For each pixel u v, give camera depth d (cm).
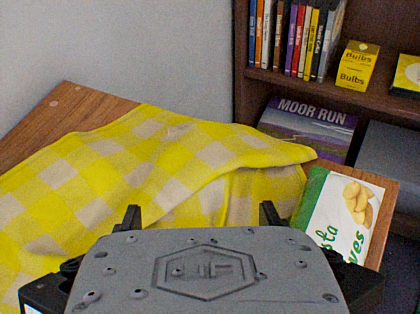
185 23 81.2
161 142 43.7
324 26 95.3
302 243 18.6
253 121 135.2
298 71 106.7
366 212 33.4
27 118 50.5
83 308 14.5
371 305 19.3
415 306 115.6
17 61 47.9
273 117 134.3
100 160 42.4
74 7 53.4
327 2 94.2
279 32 101.0
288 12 101.5
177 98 87.6
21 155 46.8
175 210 40.4
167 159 40.7
